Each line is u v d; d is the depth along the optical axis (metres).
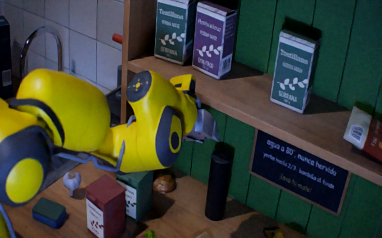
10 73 1.893
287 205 1.458
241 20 1.344
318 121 1.170
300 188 1.400
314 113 1.200
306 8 1.219
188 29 1.301
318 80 1.267
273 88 1.204
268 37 1.313
